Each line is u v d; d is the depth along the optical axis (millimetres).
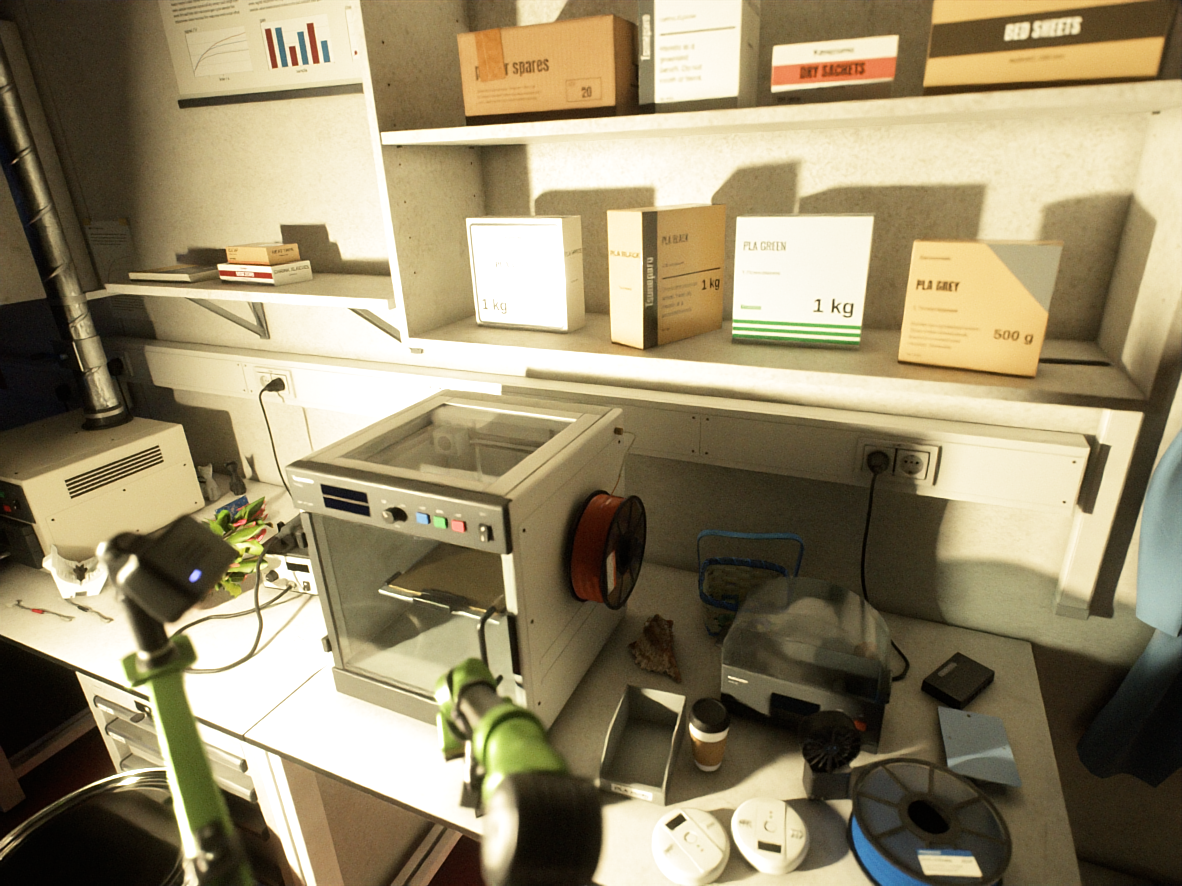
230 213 1819
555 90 1064
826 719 997
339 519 1188
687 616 1460
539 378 1605
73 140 1967
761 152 1207
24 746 2352
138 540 648
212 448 2231
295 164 1671
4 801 2072
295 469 1080
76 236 2082
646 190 1315
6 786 2072
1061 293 1099
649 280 1114
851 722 1005
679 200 1296
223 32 1613
